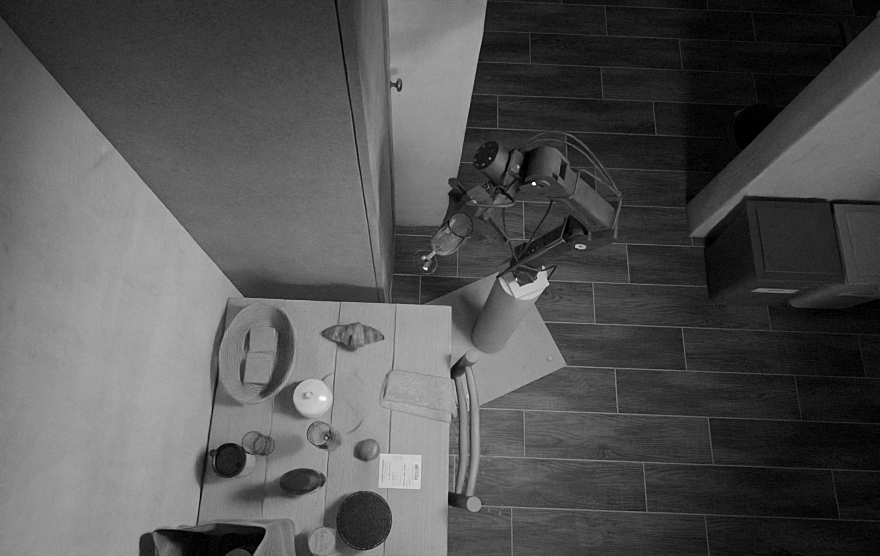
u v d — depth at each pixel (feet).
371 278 5.203
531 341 7.765
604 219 4.031
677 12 9.464
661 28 9.364
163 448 4.078
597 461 7.364
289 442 4.954
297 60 2.527
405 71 5.166
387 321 5.283
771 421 7.550
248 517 4.773
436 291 7.991
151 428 3.876
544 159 3.631
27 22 2.368
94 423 3.185
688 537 7.118
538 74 9.065
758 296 7.516
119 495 3.464
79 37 2.440
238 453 4.615
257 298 5.330
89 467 3.144
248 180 3.565
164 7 2.266
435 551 4.722
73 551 3.026
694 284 8.087
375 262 4.833
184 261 4.336
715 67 9.161
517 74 9.058
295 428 4.989
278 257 4.790
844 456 7.436
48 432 2.790
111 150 3.239
